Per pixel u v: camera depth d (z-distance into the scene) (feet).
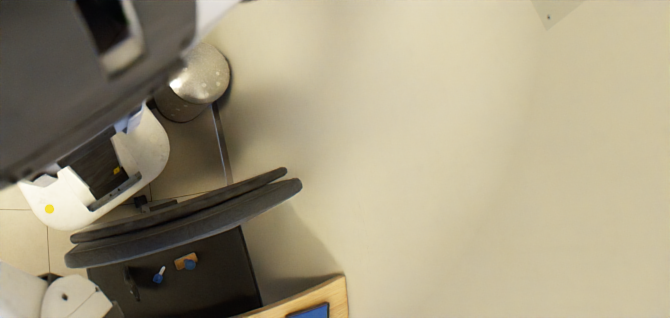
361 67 1.563
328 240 1.625
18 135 0.305
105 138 1.644
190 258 2.112
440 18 0.972
